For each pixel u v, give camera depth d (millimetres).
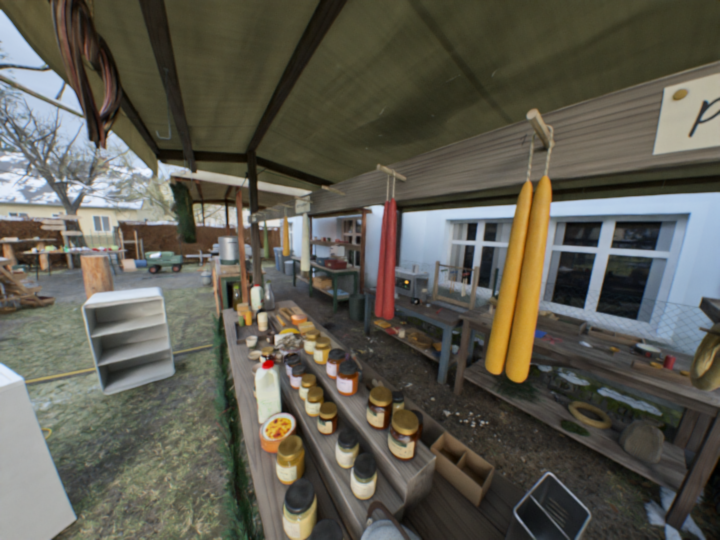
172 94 768
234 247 3038
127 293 1947
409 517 519
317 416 750
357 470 503
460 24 647
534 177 229
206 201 4668
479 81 839
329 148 1649
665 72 671
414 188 366
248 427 755
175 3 546
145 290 2073
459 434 1641
